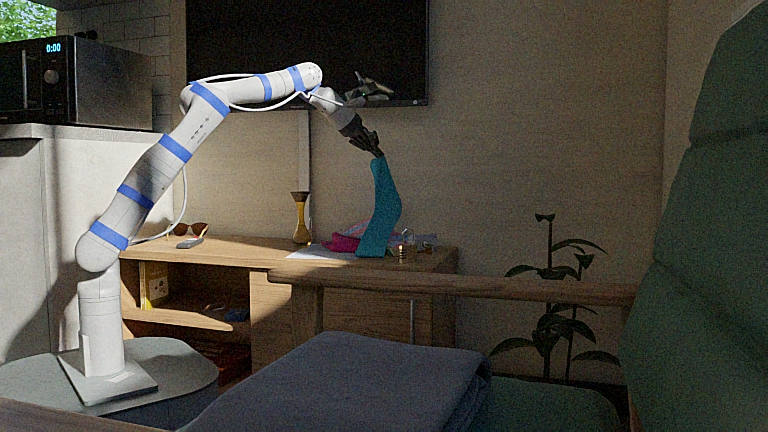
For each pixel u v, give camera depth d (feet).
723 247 1.494
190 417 3.751
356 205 6.174
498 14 5.529
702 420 1.299
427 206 5.925
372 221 5.266
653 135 5.182
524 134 5.552
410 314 4.708
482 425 2.152
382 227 5.325
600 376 5.515
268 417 1.767
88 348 3.879
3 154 5.240
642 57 5.152
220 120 4.188
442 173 5.844
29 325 5.320
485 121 5.661
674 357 1.631
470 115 5.703
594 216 5.410
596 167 5.366
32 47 5.462
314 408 1.813
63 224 5.306
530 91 5.498
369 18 5.722
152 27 6.800
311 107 6.010
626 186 5.295
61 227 5.283
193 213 6.854
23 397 3.570
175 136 3.984
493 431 2.102
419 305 4.677
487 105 5.641
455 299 5.878
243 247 5.731
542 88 5.460
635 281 5.340
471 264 5.830
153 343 4.766
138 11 6.853
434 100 5.805
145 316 5.756
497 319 5.793
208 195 6.763
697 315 1.611
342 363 2.229
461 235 5.837
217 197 6.725
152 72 6.855
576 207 5.456
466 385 2.010
